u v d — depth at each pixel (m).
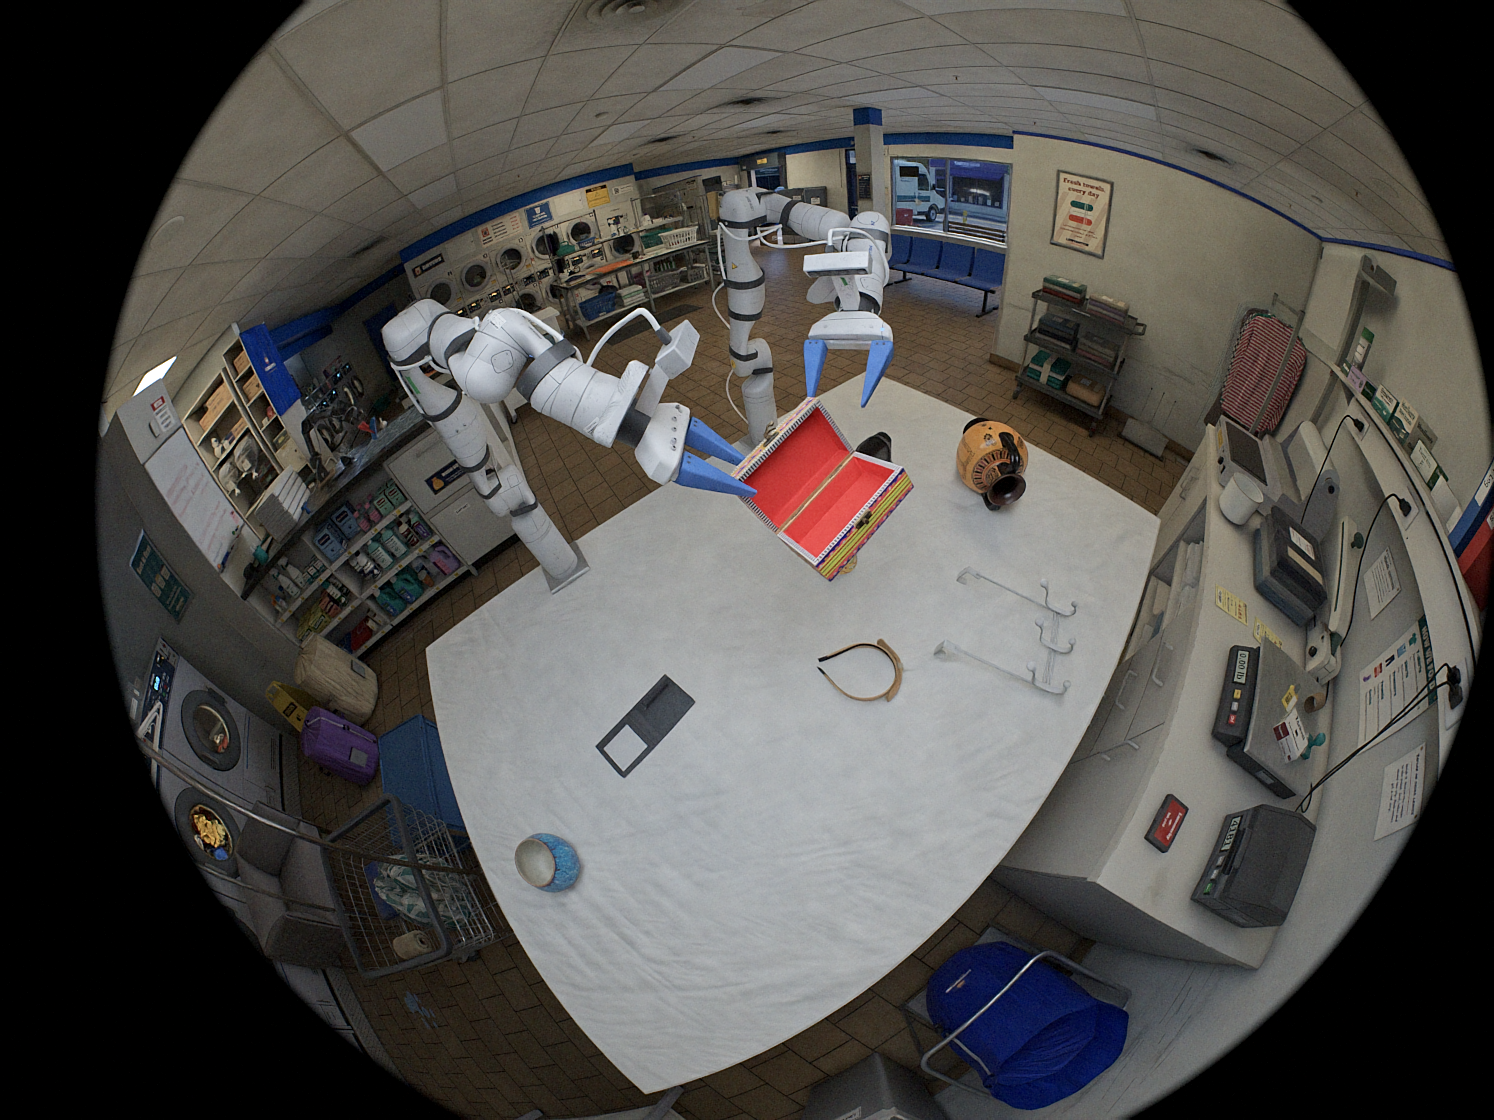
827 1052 0.413
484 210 4.693
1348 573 0.331
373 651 1.617
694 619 0.830
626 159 5.480
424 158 1.358
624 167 6.058
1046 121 2.867
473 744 0.596
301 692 0.976
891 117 4.300
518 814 0.501
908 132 5.702
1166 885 0.258
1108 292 2.193
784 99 3.167
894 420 1.292
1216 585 0.670
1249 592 0.620
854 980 0.302
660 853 0.482
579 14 0.654
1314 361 0.793
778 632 0.794
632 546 0.995
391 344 0.356
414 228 3.144
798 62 1.942
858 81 2.498
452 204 3.181
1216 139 1.011
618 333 5.044
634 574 0.929
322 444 2.151
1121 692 0.879
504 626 0.827
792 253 8.102
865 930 0.372
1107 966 0.351
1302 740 0.228
